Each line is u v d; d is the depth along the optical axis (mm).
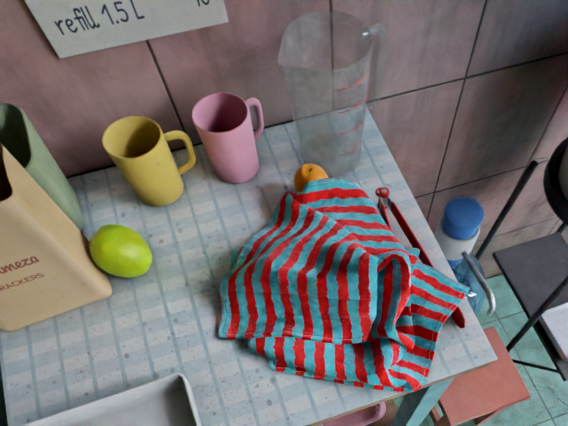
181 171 578
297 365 494
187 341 520
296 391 502
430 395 675
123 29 472
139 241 509
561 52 708
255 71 567
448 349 523
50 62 480
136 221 576
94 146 583
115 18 461
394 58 617
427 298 511
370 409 1056
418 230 579
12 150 523
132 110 558
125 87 530
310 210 544
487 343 526
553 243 1134
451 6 577
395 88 662
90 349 515
